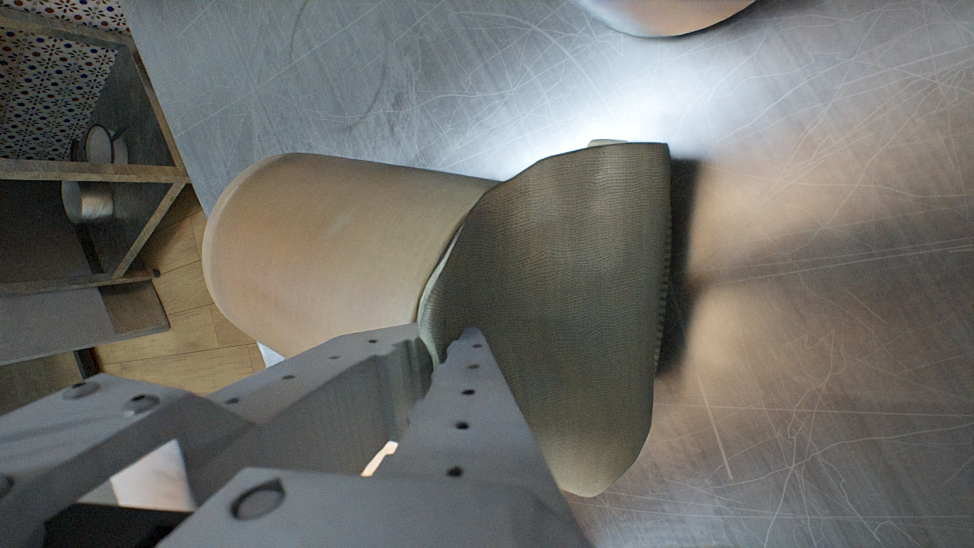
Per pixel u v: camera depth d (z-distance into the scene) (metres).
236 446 0.062
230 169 0.289
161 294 2.295
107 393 0.057
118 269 2.058
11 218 2.049
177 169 1.657
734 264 0.148
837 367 0.137
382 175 0.148
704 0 0.121
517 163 0.184
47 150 2.094
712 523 0.163
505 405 0.069
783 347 0.144
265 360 0.297
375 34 0.213
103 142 1.872
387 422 0.095
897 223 0.126
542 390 0.117
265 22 0.253
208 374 2.152
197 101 0.299
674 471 0.167
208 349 2.121
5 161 1.309
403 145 0.213
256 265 0.151
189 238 2.077
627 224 0.125
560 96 0.171
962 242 0.120
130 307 2.199
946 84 0.117
